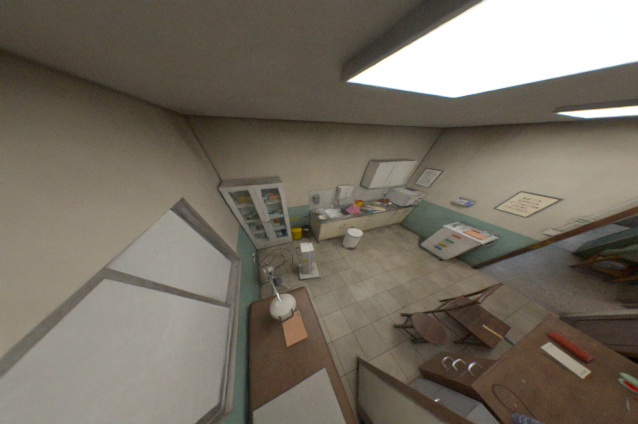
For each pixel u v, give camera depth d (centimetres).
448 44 25.2
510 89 55.5
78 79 47.7
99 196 43.6
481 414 81.1
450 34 22.8
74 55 35.1
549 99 68.3
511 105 80.6
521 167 171.6
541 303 190.5
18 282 26.6
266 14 23.0
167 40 29.3
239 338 103.0
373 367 106.6
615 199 130.0
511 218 190.0
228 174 174.7
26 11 22.8
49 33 27.7
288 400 85.1
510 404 83.3
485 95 63.2
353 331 161.0
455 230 218.5
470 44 25.1
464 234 209.4
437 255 254.9
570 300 194.4
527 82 41.0
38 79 37.8
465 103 77.1
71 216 36.2
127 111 64.2
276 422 78.5
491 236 204.8
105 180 46.6
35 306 27.6
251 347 107.4
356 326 165.4
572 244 300.2
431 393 106.0
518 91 57.7
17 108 32.8
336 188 254.9
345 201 293.9
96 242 39.6
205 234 113.7
